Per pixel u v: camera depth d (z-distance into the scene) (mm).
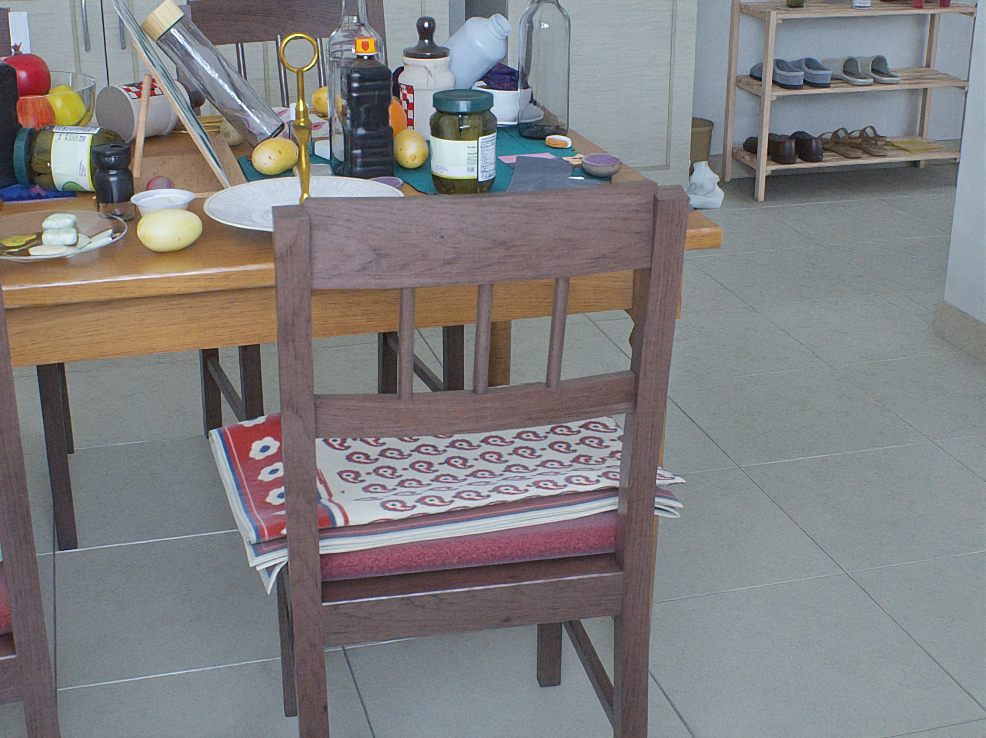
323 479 1832
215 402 3056
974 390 3347
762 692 2224
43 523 2731
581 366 3483
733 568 2581
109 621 2409
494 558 1721
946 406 3260
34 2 3781
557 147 2328
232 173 2089
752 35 5006
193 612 2438
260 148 2126
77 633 2374
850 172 5259
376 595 1670
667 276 1536
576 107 4399
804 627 2397
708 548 2649
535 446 1937
